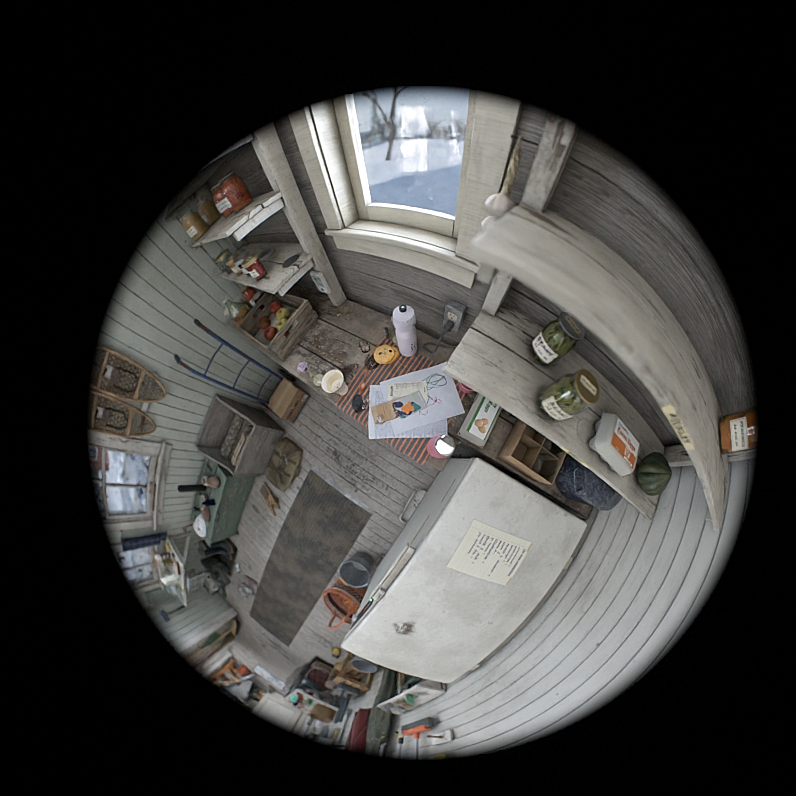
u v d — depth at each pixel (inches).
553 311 15.39
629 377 14.31
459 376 15.79
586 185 3.47
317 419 63.63
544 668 10.66
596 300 4.73
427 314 27.86
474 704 10.56
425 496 52.32
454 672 17.86
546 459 26.39
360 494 59.50
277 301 30.11
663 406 4.62
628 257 5.85
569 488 23.14
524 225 5.51
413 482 60.30
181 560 23.92
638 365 4.61
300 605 50.28
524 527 23.42
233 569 51.05
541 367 16.04
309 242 17.60
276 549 54.77
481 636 19.89
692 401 4.18
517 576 22.03
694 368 4.62
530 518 23.63
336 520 57.68
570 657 9.40
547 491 26.51
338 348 30.47
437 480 49.15
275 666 37.22
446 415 28.42
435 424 28.18
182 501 33.79
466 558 22.73
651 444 14.72
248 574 51.40
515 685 10.67
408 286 23.79
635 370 4.88
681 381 4.34
